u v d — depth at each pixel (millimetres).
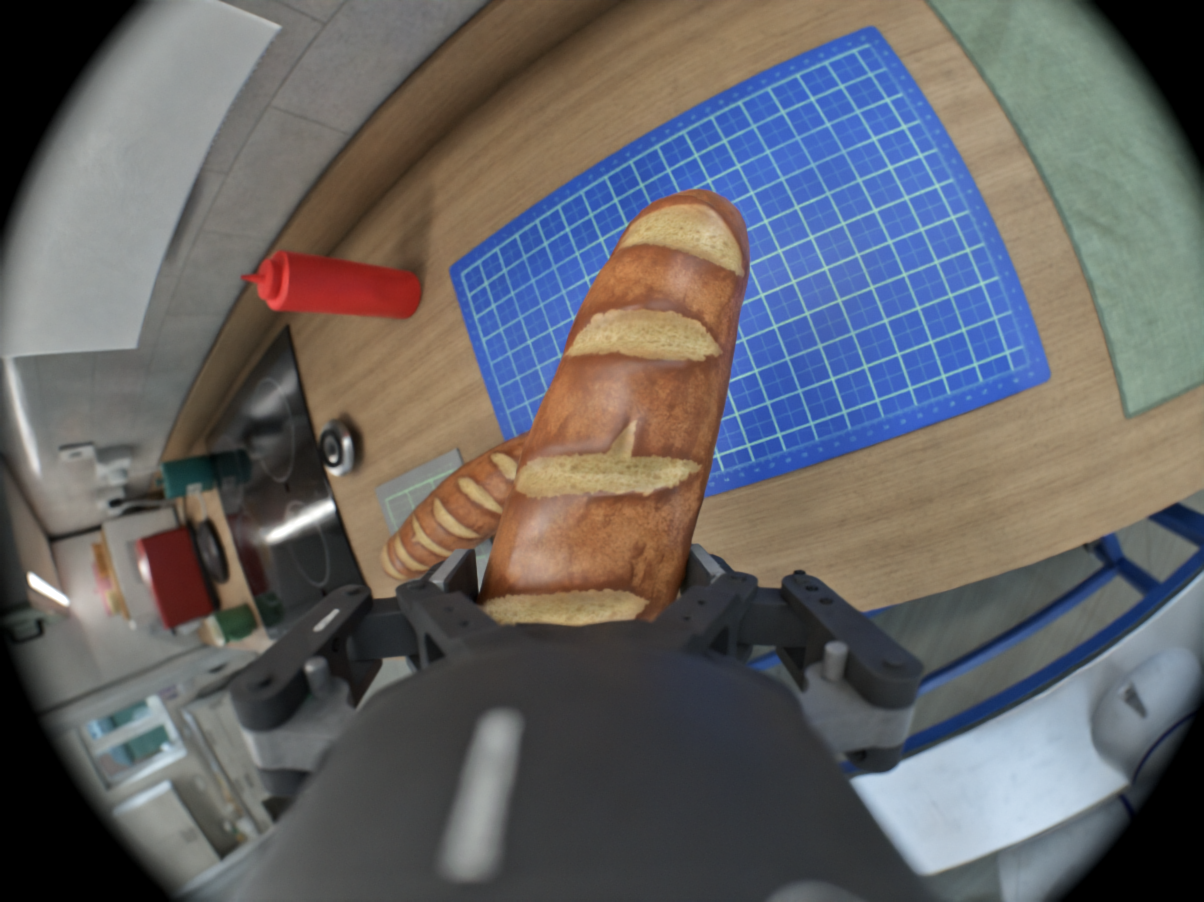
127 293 143
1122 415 206
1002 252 231
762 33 273
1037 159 206
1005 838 399
